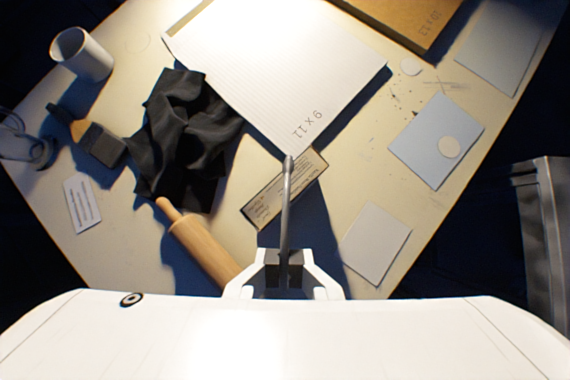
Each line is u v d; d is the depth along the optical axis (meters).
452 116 0.307
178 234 0.251
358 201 0.291
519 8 0.343
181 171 0.299
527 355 0.051
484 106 0.310
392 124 0.310
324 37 0.332
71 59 0.289
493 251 1.071
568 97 1.220
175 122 0.284
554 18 0.338
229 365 0.053
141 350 0.055
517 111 1.216
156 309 0.069
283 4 0.349
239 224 0.292
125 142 0.307
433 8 0.332
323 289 0.089
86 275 0.287
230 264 0.252
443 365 0.052
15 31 1.534
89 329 0.060
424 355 0.055
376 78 0.326
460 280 0.767
